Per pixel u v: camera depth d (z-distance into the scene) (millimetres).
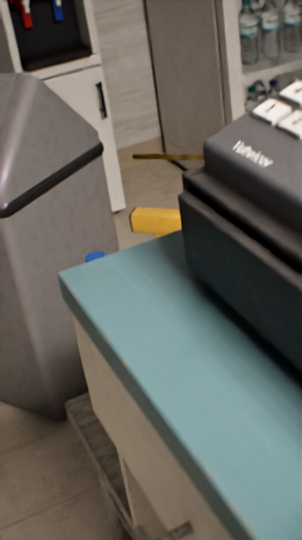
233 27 2372
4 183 1531
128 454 717
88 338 708
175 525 630
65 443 1802
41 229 1651
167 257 734
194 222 626
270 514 453
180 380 572
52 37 2527
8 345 1790
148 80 3056
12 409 1935
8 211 1544
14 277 1633
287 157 562
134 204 2881
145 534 576
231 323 627
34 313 1688
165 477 605
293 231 537
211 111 2646
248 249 548
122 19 2894
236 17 2361
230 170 600
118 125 3083
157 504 670
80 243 1783
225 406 540
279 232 538
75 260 1779
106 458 1167
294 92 622
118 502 1114
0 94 1570
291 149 568
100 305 676
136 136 3143
